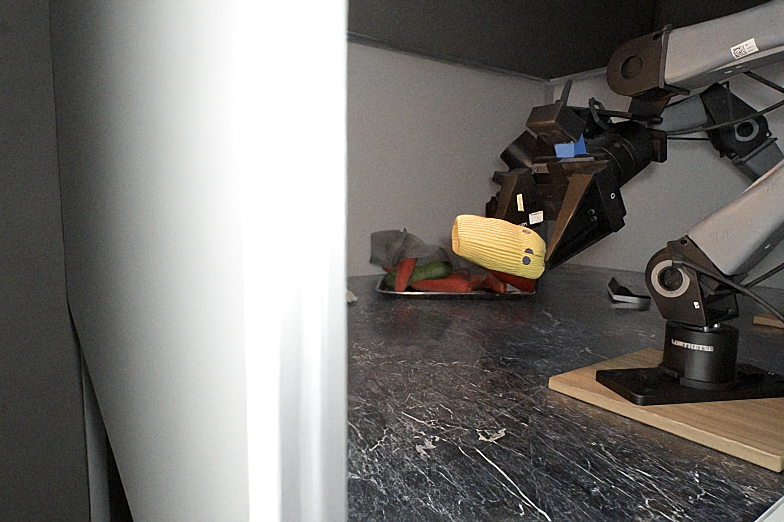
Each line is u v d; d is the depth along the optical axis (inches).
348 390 21.12
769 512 13.17
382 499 13.35
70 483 43.58
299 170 4.64
